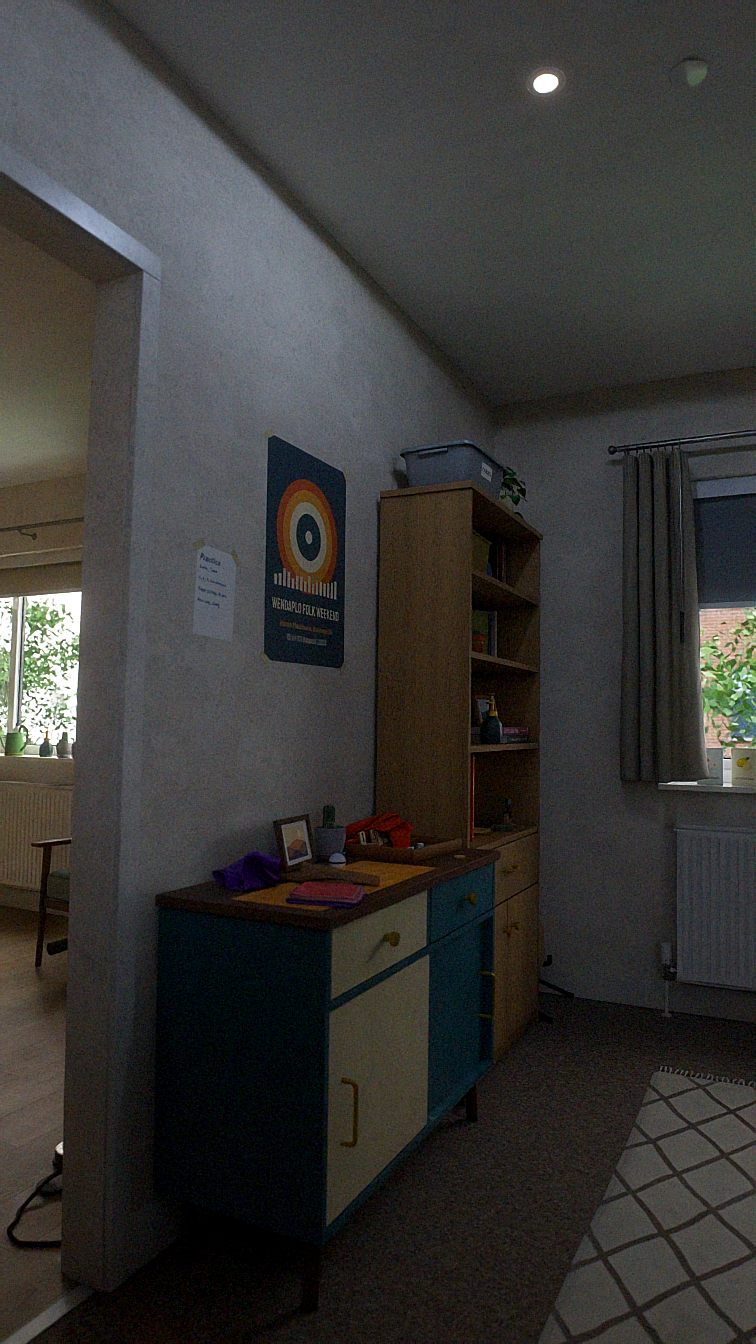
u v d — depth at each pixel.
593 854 3.490
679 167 2.152
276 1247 1.750
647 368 3.390
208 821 1.926
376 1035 1.740
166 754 1.802
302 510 2.318
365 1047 1.695
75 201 1.565
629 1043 2.948
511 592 2.941
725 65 1.803
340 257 2.540
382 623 2.676
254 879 1.788
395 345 2.884
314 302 2.396
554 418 3.697
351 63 1.826
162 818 1.787
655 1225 1.833
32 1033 2.944
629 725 3.318
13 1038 2.891
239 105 1.959
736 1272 1.665
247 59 1.817
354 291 2.619
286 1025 1.581
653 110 1.950
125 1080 1.644
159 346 1.802
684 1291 1.607
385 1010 1.779
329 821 2.222
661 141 2.056
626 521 3.360
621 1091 2.550
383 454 2.784
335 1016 1.588
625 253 2.562
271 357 2.193
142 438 1.725
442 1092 2.107
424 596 2.618
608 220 2.394
